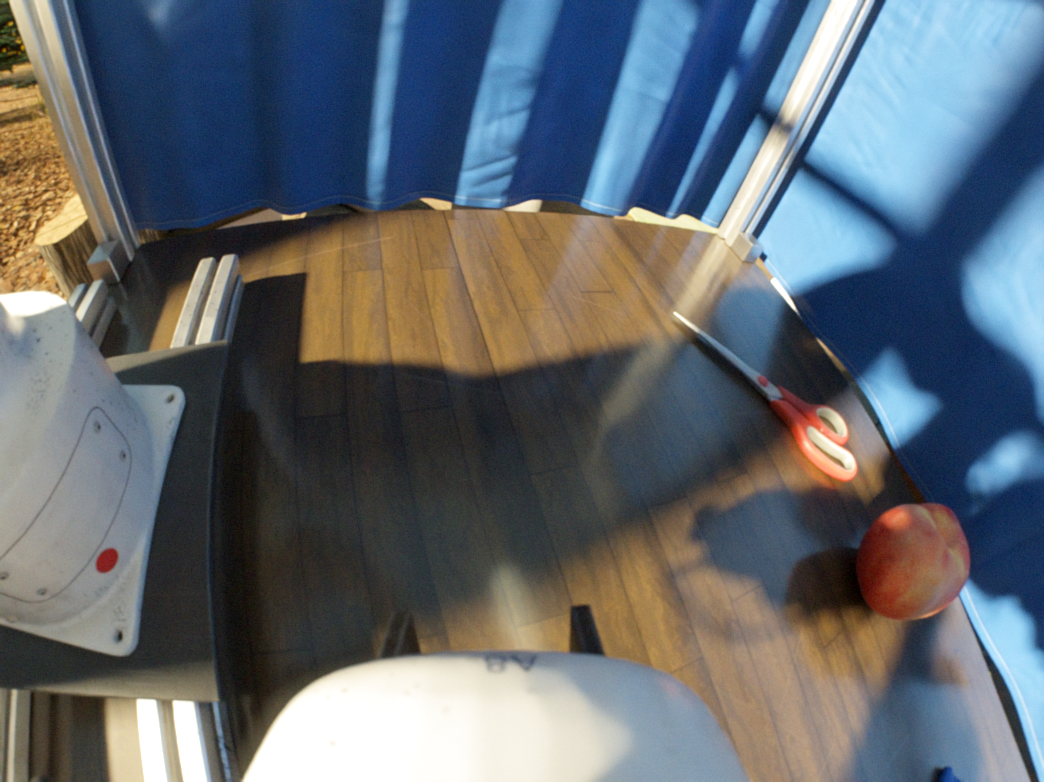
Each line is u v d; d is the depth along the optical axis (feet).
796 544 0.754
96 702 0.318
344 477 0.671
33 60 0.351
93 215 0.699
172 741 0.293
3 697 0.229
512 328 0.963
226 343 0.636
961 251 0.734
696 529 0.740
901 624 0.649
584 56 0.961
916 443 0.948
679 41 0.917
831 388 1.133
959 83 0.546
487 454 0.756
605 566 0.667
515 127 1.083
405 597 0.575
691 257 1.390
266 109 0.834
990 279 0.663
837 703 0.529
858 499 0.869
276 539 0.578
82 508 0.289
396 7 0.699
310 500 0.632
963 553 0.501
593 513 0.724
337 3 0.669
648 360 0.995
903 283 0.949
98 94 0.573
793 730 0.497
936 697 0.522
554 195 1.395
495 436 0.782
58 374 0.272
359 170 1.077
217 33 0.611
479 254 1.116
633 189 1.363
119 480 0.358
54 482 0.248
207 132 0.806
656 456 0.827
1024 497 0.581
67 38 0.374
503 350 0.916
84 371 0.309
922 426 0.928
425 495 0.685
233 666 0.439
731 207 1.486
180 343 0.634
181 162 0.823
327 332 0.849
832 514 0.822
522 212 1.311
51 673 0.253
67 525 0.266
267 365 0.767
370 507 0.650
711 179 1.482
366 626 0.535
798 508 0.814
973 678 0.548
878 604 0.593
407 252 1.065
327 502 0.637
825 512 0.822
